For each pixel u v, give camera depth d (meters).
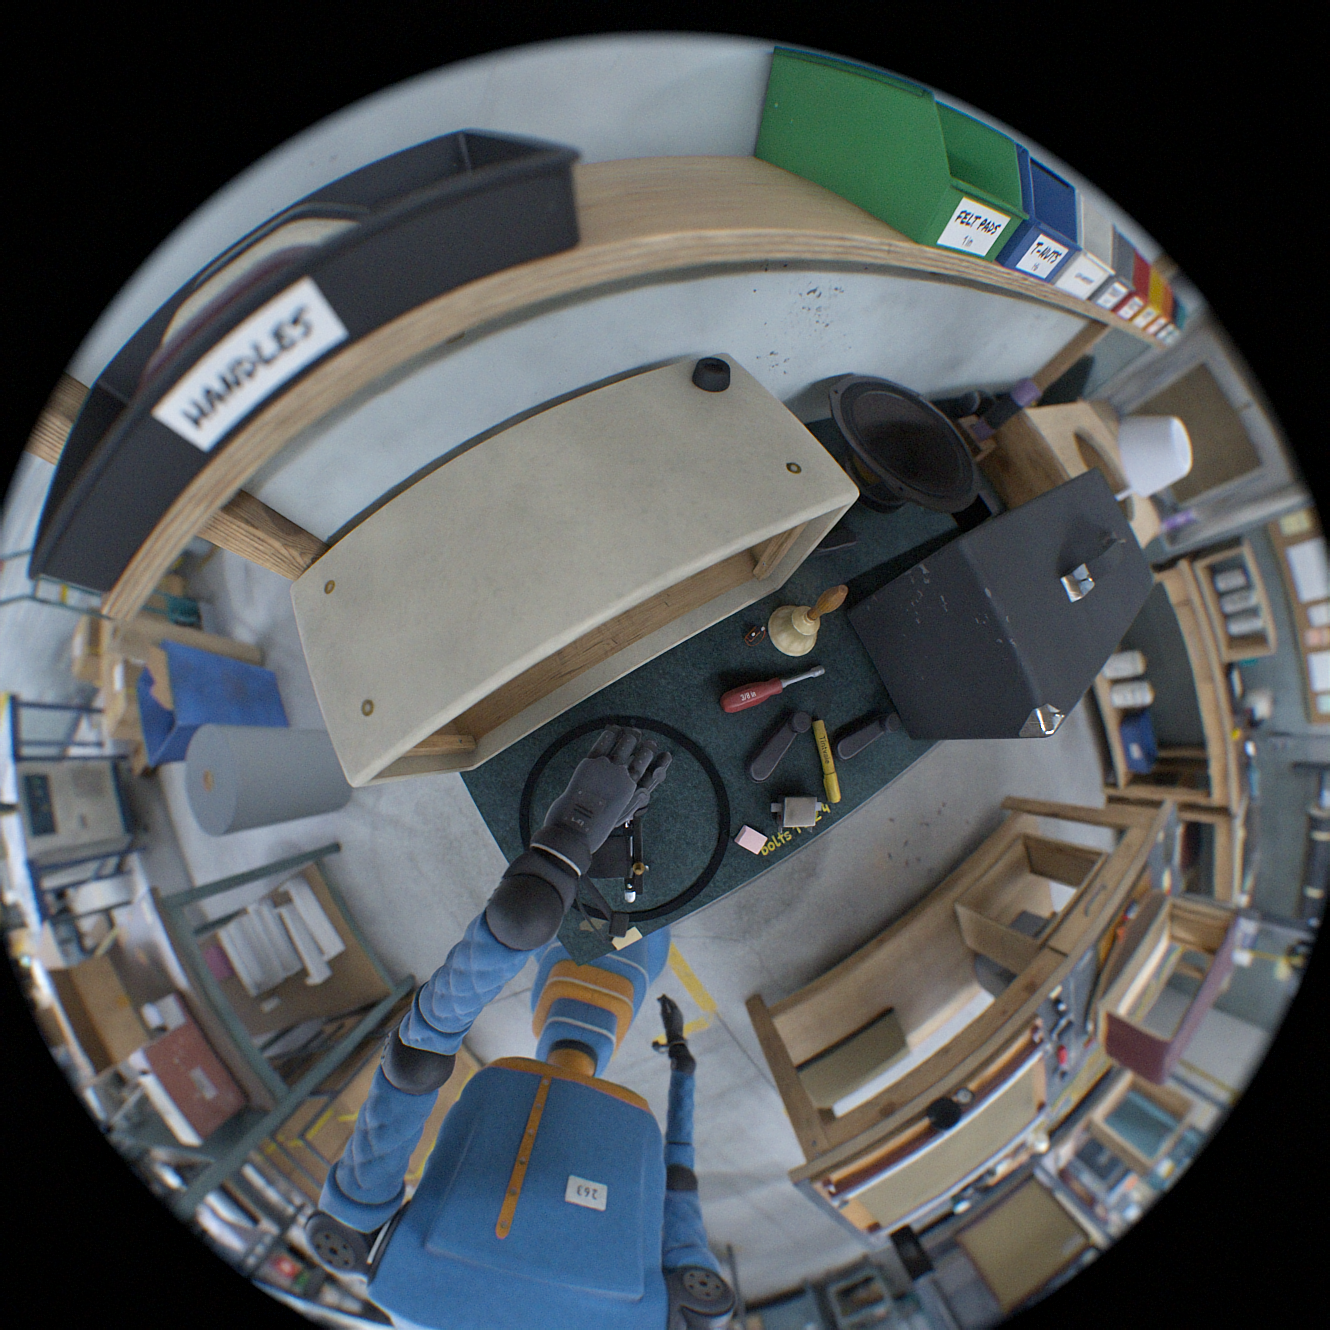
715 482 0.264
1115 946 0.525
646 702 0.503
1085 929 0.620
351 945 1.110
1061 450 0.399
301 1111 0.566
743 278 0.226
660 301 0.233
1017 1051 0.509
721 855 0.492
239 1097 0.386
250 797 0.785
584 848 0.330
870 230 0.093
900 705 0.480
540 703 0.479
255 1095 0.414
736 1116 1.301
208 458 0.067
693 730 0.503
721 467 0.265
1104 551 0.236
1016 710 0.283
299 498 0.227
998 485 0.547
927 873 1.412
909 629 0.390
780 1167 1.277
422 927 1.312
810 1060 1.172
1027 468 0.461
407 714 0.244
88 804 0.816
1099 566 0.238
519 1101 0.406
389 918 1.305
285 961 1.038
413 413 0.234
